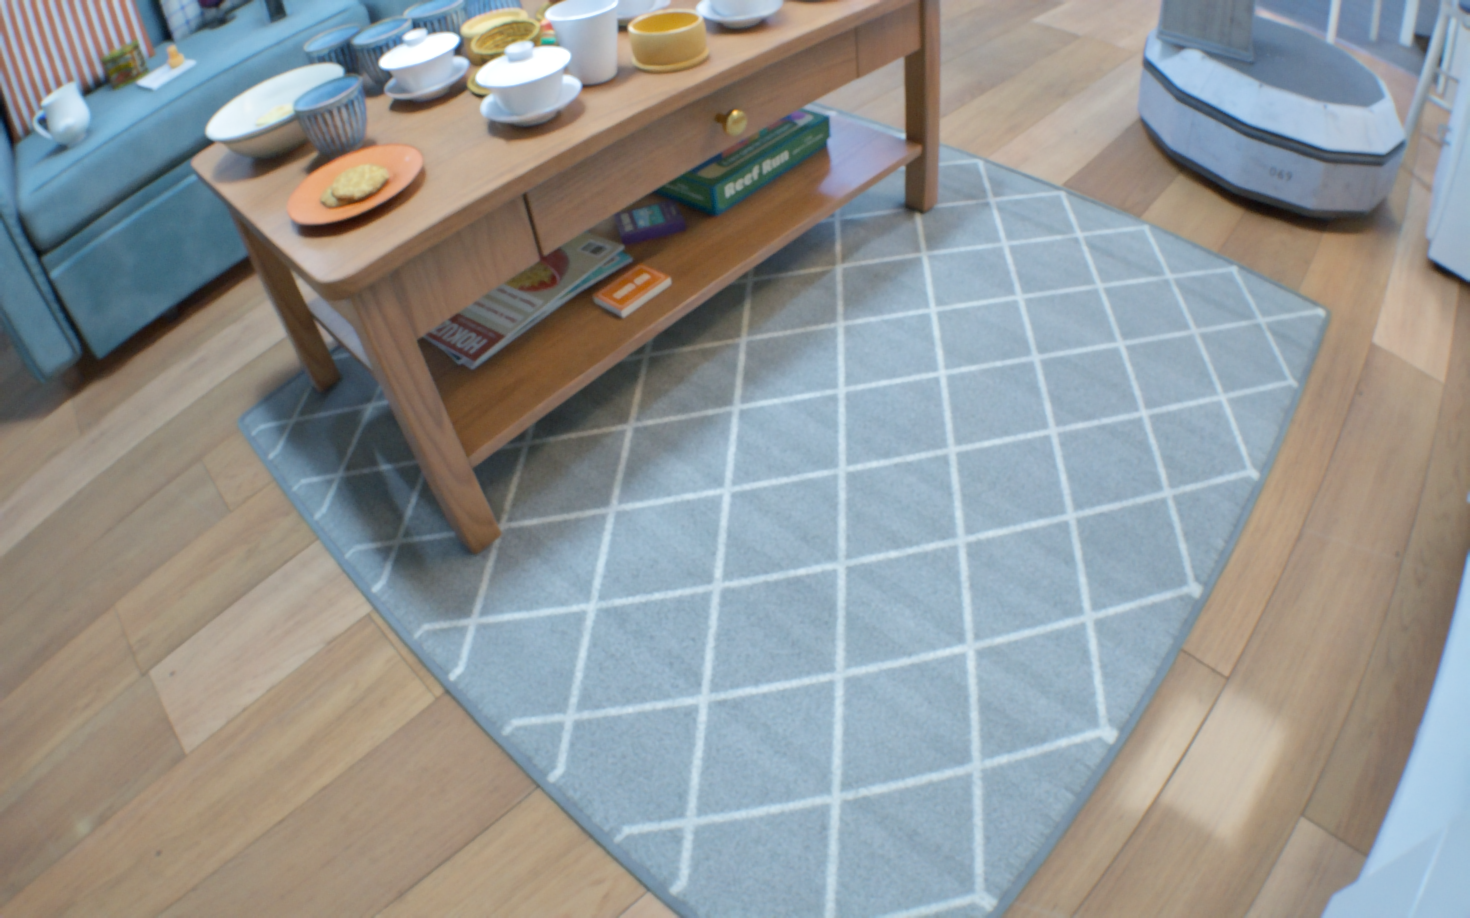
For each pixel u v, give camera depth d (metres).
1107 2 2.211
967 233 1.382
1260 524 0.920
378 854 0.764
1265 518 0.925
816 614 0.923
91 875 0.719
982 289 1.276
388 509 1.094
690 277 1.143
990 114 1.693
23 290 1.193
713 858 0.741
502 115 0.869
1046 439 1.055
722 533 1.013
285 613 0.993
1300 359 1.097
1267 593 0.852
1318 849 0.627
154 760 0.842
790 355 1.216
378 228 0.759
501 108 0.856
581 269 1.159
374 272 0.728
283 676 0.926
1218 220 1.369
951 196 1.465
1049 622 0.875
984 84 1.802
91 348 1.350
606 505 1.062
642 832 0.767
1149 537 0.930
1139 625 0.852
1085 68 1.852
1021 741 0.784
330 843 0.772
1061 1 2.213
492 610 0.968
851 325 1.247
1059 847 0.703
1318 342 1.117
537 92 0.829
